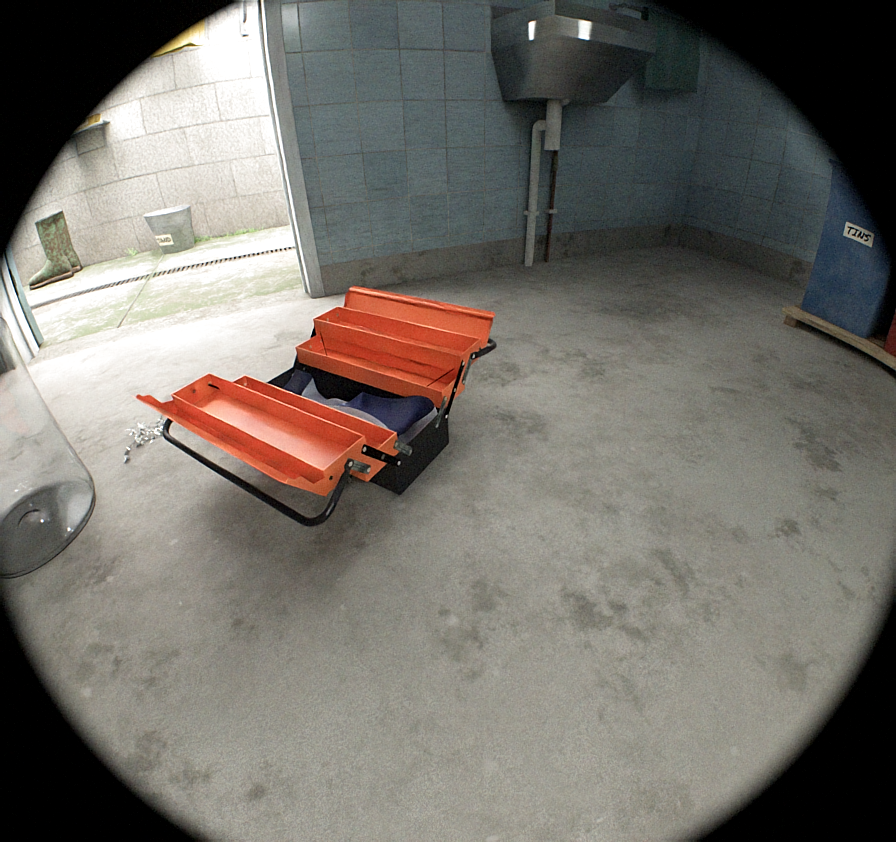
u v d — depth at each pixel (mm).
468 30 1174
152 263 2136
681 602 514
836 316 1097
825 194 1313
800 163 1357
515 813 347
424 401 729
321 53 1070
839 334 1071
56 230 1957
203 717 415
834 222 1005
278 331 1248
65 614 504
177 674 453
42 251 2129
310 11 988
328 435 602
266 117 2306
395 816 347
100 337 1310
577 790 359
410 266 1554
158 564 580
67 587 540
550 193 1615
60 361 1178
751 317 1263
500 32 1158
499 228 1615
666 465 723
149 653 471
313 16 1000
